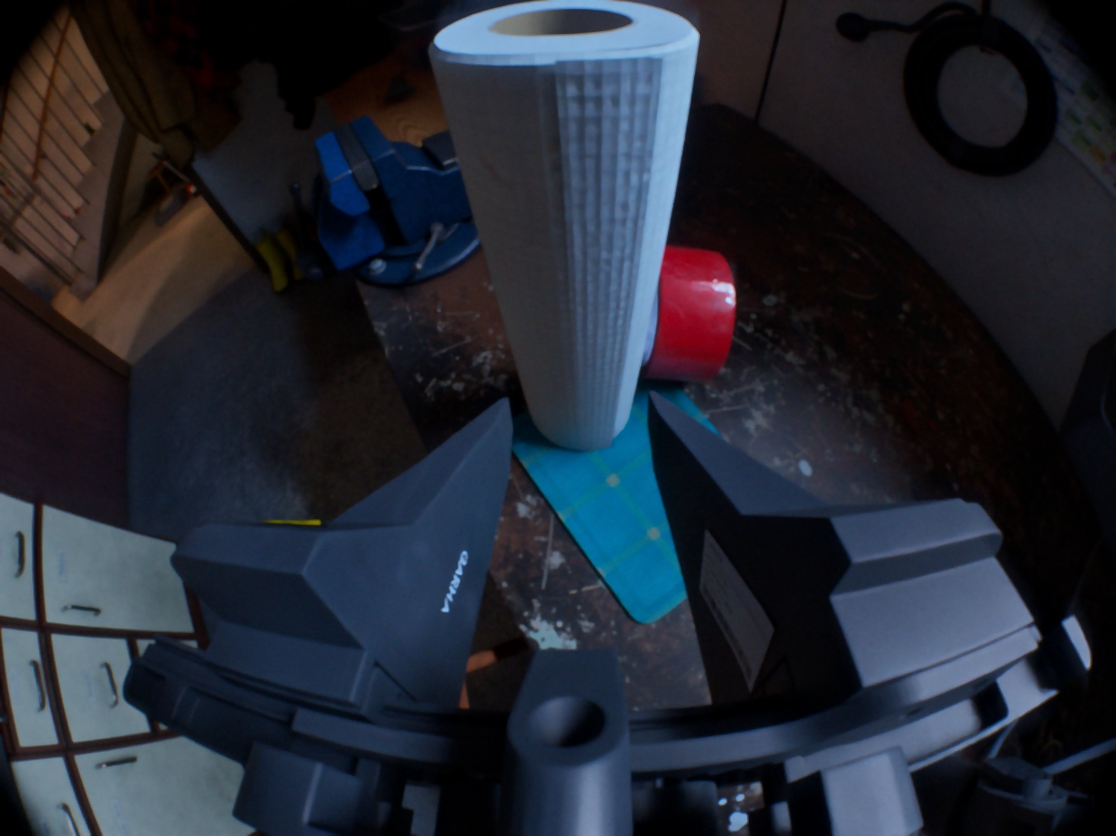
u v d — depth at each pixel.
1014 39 0.112
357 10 0.724
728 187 0.426
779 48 0.372
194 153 0.880
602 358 0.191
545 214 0.115
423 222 0.367
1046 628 0.205
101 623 0.563
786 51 0.367
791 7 0.307
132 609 0.684
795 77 0.387
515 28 0.093
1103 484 0.130
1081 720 0.149
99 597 0.593
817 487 0.288
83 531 0.623
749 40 0.399
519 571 0.283
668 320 0.247
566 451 0.310
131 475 1.199
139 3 0.349
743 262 0.377
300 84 0.722
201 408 1.282
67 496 0.834
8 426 0.622
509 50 0.072
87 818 0.239
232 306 1.478
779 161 0.452
